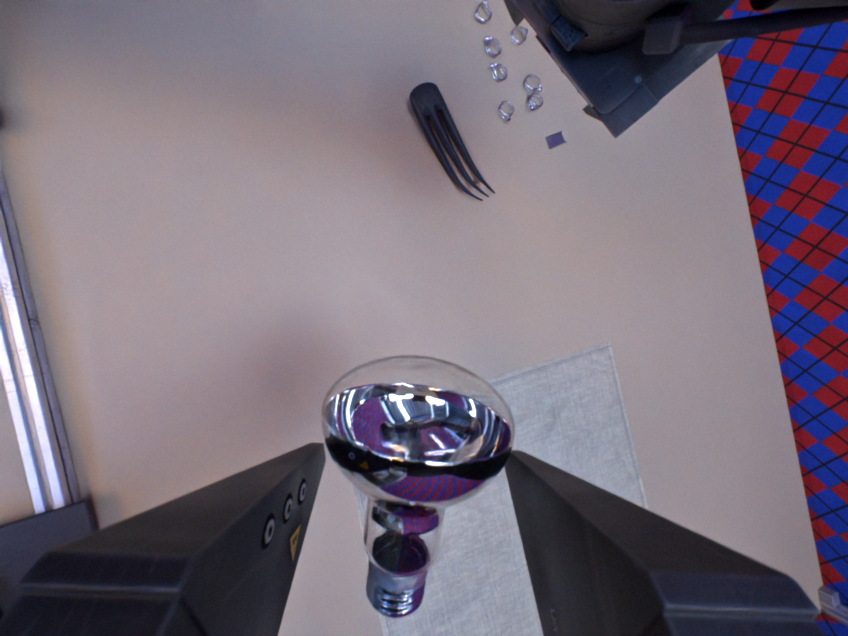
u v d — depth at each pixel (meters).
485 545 0.410
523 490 0.128
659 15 0.140
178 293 0.329
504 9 0.456
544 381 0.446
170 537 0.066
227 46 0.352
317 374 0.363
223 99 0.349
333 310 0.371
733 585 0.060
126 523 0.071
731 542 0.535
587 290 0.475
